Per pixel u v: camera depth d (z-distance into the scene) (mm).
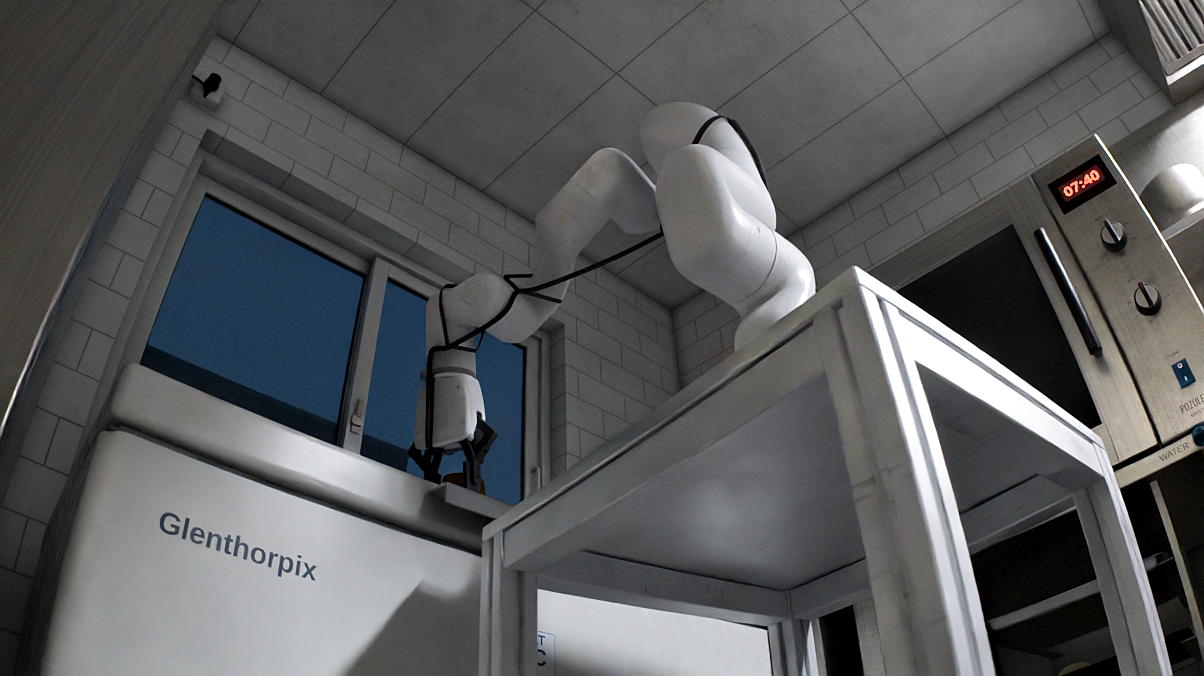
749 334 762
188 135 1628
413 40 1909
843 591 817
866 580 796
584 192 1083
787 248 808
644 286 2763
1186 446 838
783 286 796
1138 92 1693
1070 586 1303
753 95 2088
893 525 362
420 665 685
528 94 2075
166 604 539
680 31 1916
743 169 904
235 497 631
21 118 598
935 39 1905
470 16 1860
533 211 2447
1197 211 1257
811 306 456
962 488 675
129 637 502
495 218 2357
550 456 2145
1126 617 535
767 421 476
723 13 1869
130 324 1402
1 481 686
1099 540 580
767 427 482
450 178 2287
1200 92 1529
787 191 2395
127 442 576
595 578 733
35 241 570
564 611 849
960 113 2116
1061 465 564
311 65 1945
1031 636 1094
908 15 1848
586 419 2223
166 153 1560
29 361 528
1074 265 1069
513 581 675
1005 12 1810
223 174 1767
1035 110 1958
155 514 567
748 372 489
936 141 2211
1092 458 595
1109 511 580
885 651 330
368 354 1864
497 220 2359
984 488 680
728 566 805
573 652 827
